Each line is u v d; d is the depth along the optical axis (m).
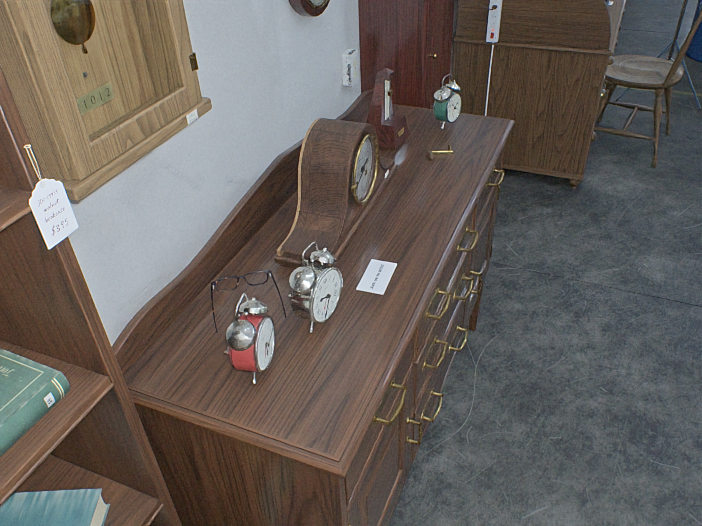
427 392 1.607
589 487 1.883
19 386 0.788
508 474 1.930
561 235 2.956
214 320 1.203
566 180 3.371
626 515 1.806
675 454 1.965
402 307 1.238
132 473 1.016
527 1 2.841
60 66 0.867
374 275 1.323
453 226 1.464
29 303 0.816
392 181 1.647
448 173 1.670
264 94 1.628
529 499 1.859
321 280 1.130
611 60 2.987
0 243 0.756
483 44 3.032
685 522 1.782
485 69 3.100
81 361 0.854
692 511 1.808
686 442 1.999
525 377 2.247
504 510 1.833
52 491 0.999
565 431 2.051
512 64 3.032
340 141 1.336
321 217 1.378
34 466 0.751
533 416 2.105
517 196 3.257
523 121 3.179
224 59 1.429
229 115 1.496
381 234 1.448
